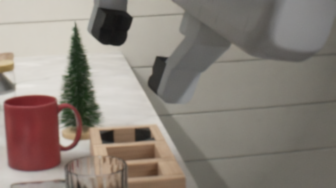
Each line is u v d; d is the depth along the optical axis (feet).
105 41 1.309
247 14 0.936
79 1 6.671
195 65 1.112
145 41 6.756
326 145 7.006
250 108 6.912
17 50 6.671
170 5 6.740
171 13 6.748
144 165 3.075
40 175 3.397
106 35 1.305
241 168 6.957
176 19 6.758
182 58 1.086
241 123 6.910
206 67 1.126
